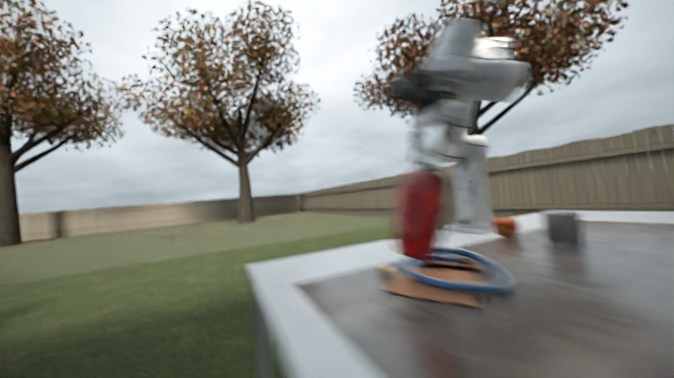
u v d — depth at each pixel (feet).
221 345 5.844
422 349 0.982
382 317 1.264
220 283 10.644
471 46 1.794
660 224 2.849
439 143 1.624
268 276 2.155
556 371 0.811
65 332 7.242
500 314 1.194
